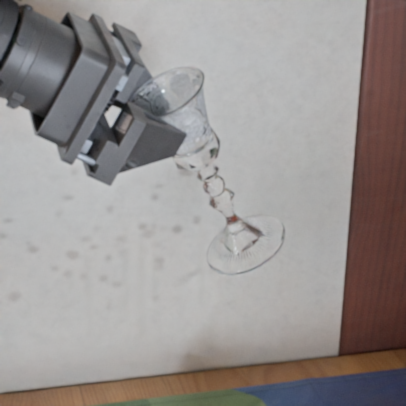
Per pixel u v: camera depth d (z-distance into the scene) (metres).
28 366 1.015
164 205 0.991
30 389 1.024
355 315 1.082
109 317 1.018
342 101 0.997
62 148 0.704
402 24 0.984
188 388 1.029
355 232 1.049
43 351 1.014
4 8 0.688
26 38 0.689
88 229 0.981
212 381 1.041
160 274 1.014
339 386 1.036
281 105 0.984
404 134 1.024
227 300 1.041
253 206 1.013
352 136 1.011
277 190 1.013
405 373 1.060
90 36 0.716
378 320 1.090
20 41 0.685
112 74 0.678
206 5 0.934
